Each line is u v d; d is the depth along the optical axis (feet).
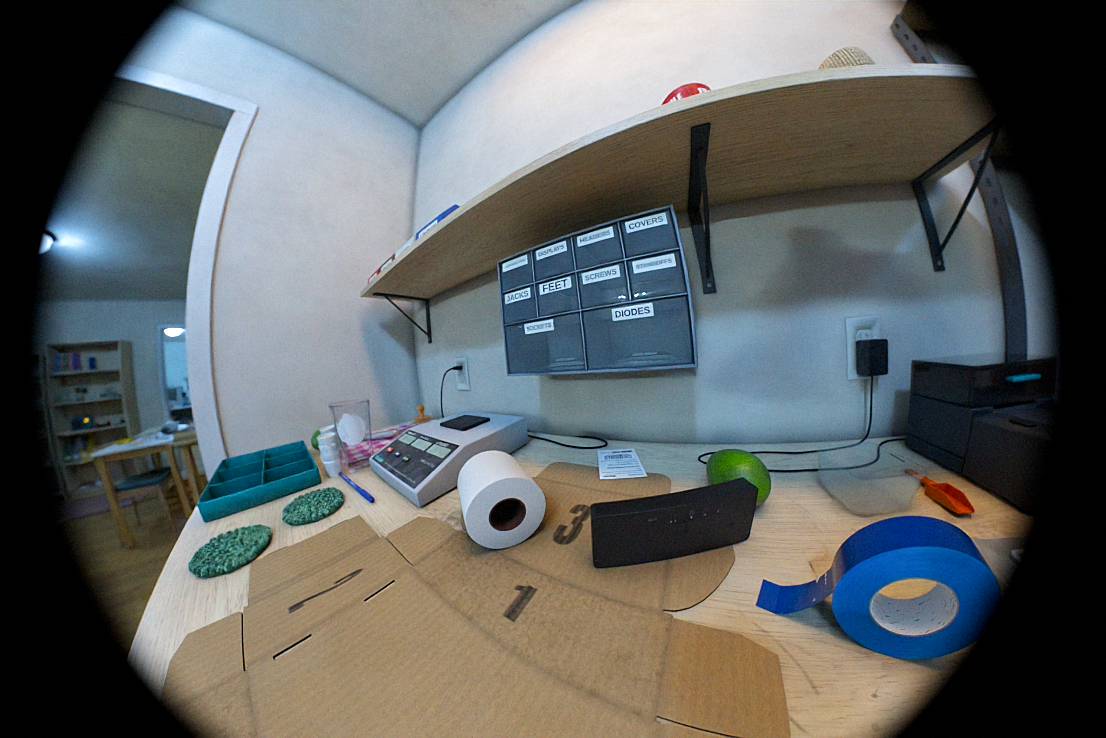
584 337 1.159
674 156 0.786
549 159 0.845
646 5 0.966
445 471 1.059
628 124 0.655
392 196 2.636
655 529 0.538
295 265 1.693
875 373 0.654
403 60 1.676
